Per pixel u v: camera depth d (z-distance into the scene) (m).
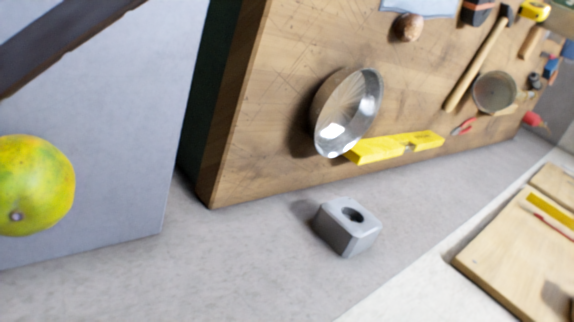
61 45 0.168
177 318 0.321
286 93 0.440
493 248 0.632
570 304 0.544
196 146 0.500
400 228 0.616
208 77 0.457
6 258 0.284
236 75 0.396
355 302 0.419
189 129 0.510
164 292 0.341
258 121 0.436
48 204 0.219
